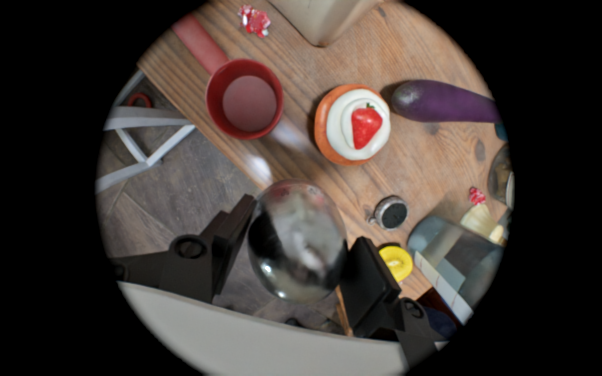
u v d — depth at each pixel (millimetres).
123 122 336
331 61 187
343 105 145
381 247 277
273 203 95
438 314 828
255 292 1307
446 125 229
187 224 1068
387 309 66
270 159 211
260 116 192
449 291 187
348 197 241
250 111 189
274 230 84
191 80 173
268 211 92
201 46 136
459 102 177
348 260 103
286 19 167
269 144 206
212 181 1010
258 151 206
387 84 202
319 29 143
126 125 358
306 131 207
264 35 165
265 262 81
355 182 236
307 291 77
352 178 234
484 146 250
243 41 169
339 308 1420
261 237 86
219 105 175
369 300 73
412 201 259
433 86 168
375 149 155
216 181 1014
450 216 281
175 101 177
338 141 152
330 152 167
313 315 1477
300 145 211
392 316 63
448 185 261
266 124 196
